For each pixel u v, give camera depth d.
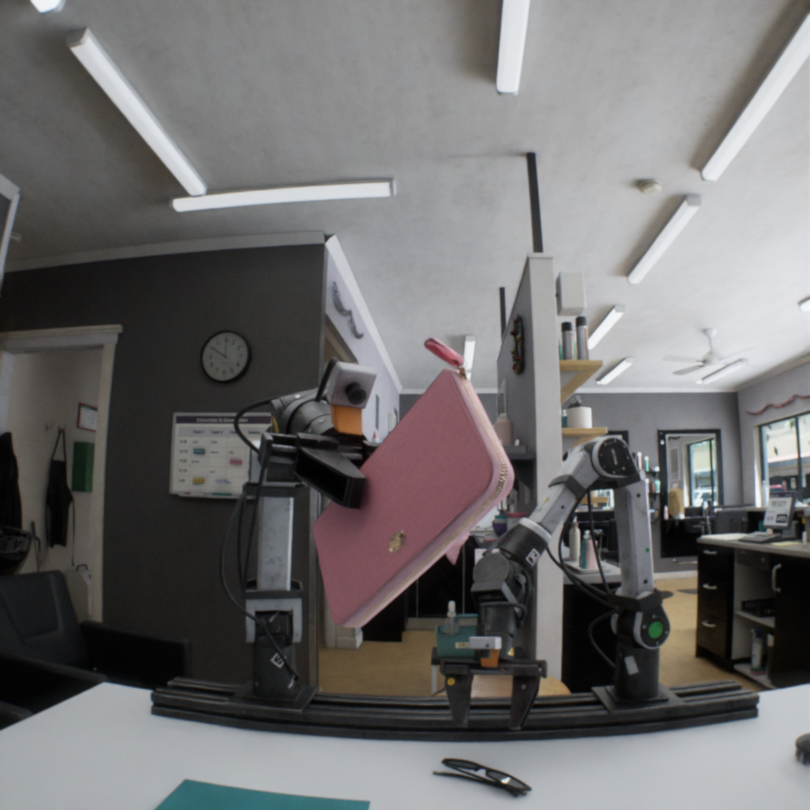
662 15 1.616
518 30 1.695
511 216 3.170
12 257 3.482
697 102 2.050
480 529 5.269
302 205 3.057
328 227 3.329
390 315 4.979
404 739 0.825
